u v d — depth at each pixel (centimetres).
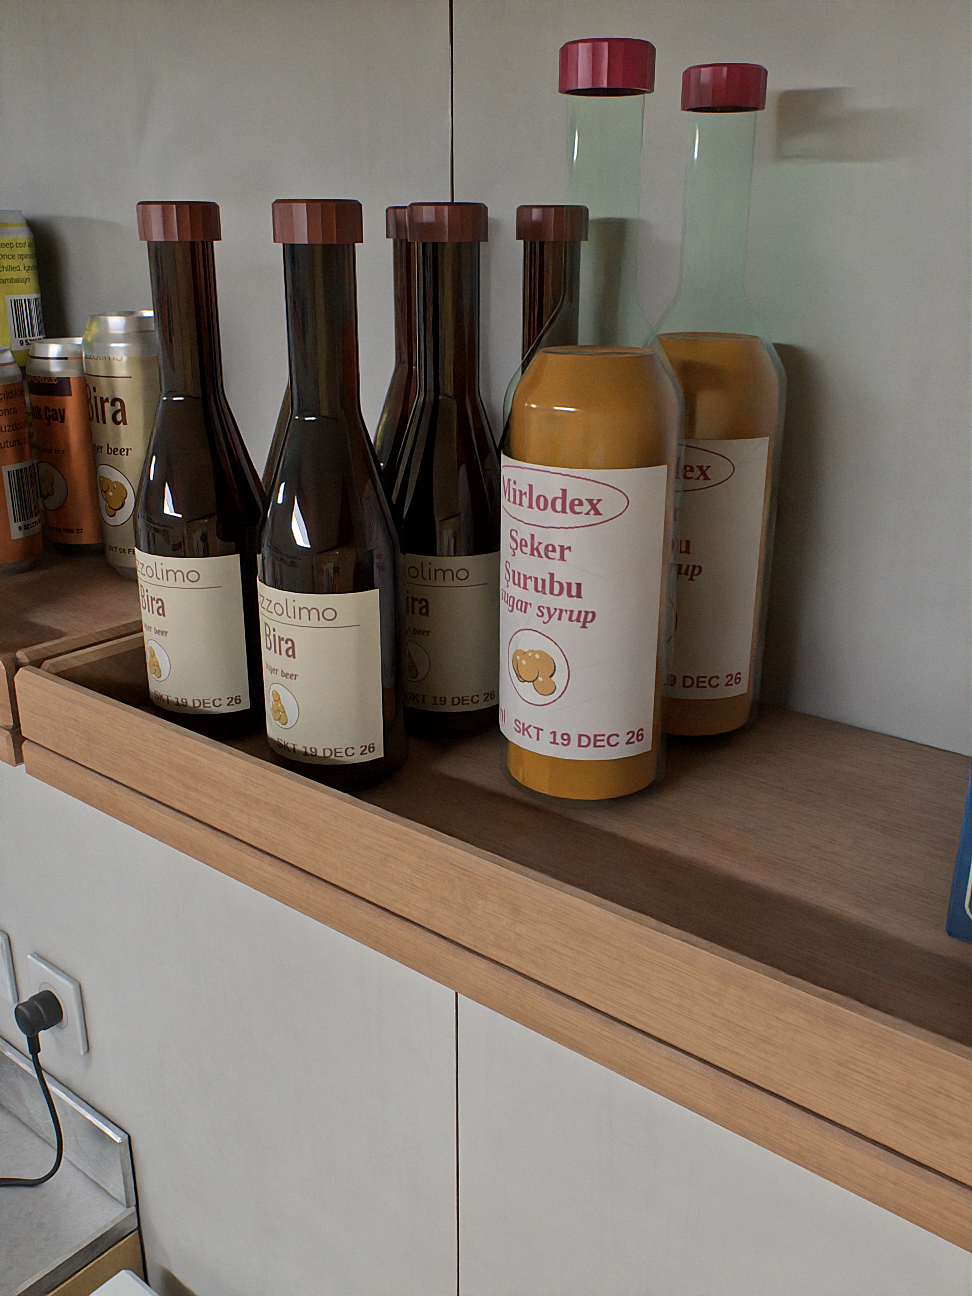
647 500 42.8
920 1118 29.0
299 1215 101.0
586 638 44.2
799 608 56.2
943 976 37.1
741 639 51.4
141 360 72.5
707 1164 69.5
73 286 86.0
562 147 57.7
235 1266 111.1
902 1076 29.0
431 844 38.1
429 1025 82.7
